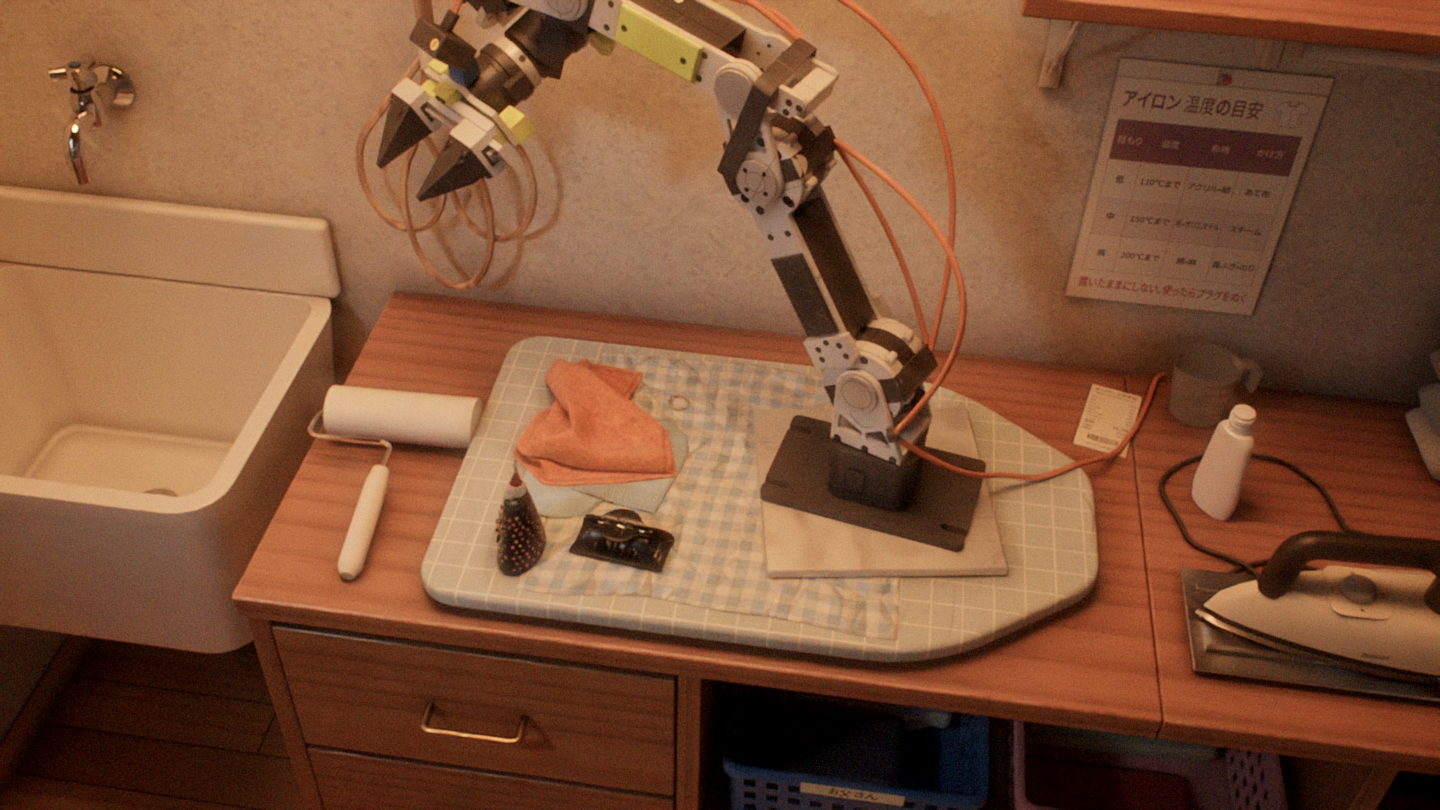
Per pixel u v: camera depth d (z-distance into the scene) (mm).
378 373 1615
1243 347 1612
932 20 1404
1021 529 1414
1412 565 1257
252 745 2111
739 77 1179
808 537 1382
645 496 1429
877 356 1302
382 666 1421
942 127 1247
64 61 1583
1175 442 1566
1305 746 1278
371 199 1596
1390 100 1390
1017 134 1474
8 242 1745
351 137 1596
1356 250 1507
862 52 1437
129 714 2146
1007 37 1404
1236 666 1317
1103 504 1489
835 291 1297
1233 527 1469
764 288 1654
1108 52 1399
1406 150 1422
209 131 1619
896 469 1357
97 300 1782
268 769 2080
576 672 1381
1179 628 1365
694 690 1377
